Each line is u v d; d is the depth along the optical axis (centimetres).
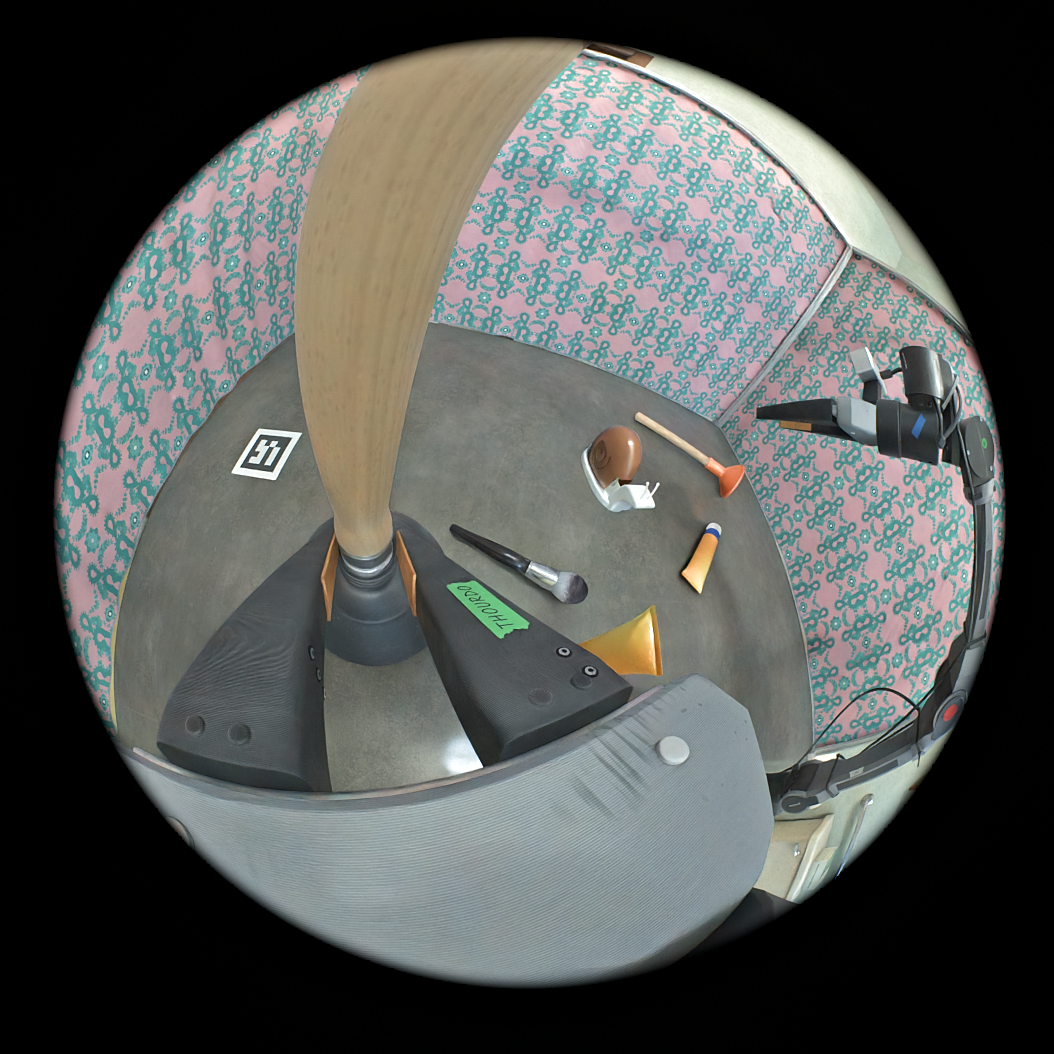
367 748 19.9
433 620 7.3
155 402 15.0
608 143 24.8
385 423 5.7
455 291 61.6
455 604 7.8
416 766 20.5
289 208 20.8
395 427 6.3
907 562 23.7
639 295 61.0
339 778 16.5
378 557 12.2
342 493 7.2
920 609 16.7
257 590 5.7
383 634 15.8
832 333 42.2
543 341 76.1
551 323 71.1
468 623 7.0
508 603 8.4
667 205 37.6
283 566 7.5
